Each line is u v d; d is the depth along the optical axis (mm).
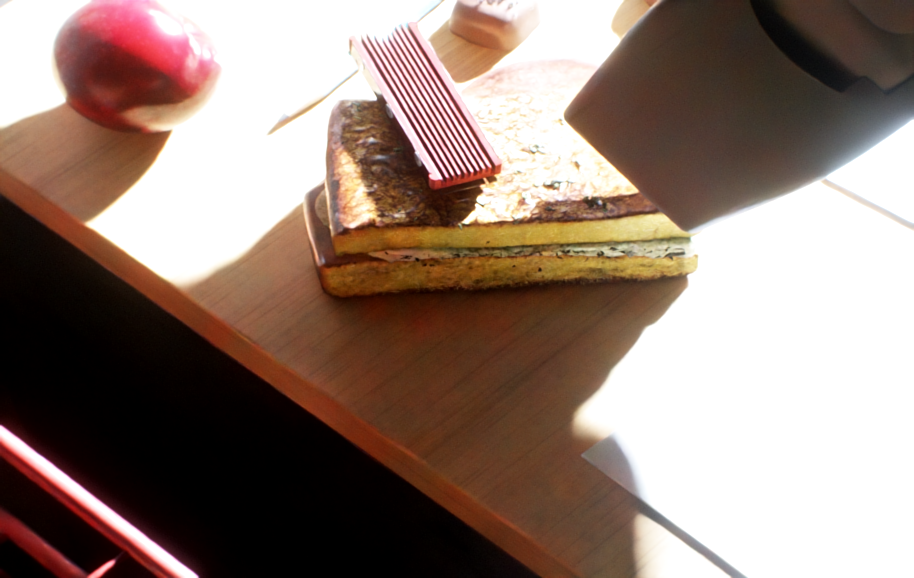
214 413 957
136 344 960
